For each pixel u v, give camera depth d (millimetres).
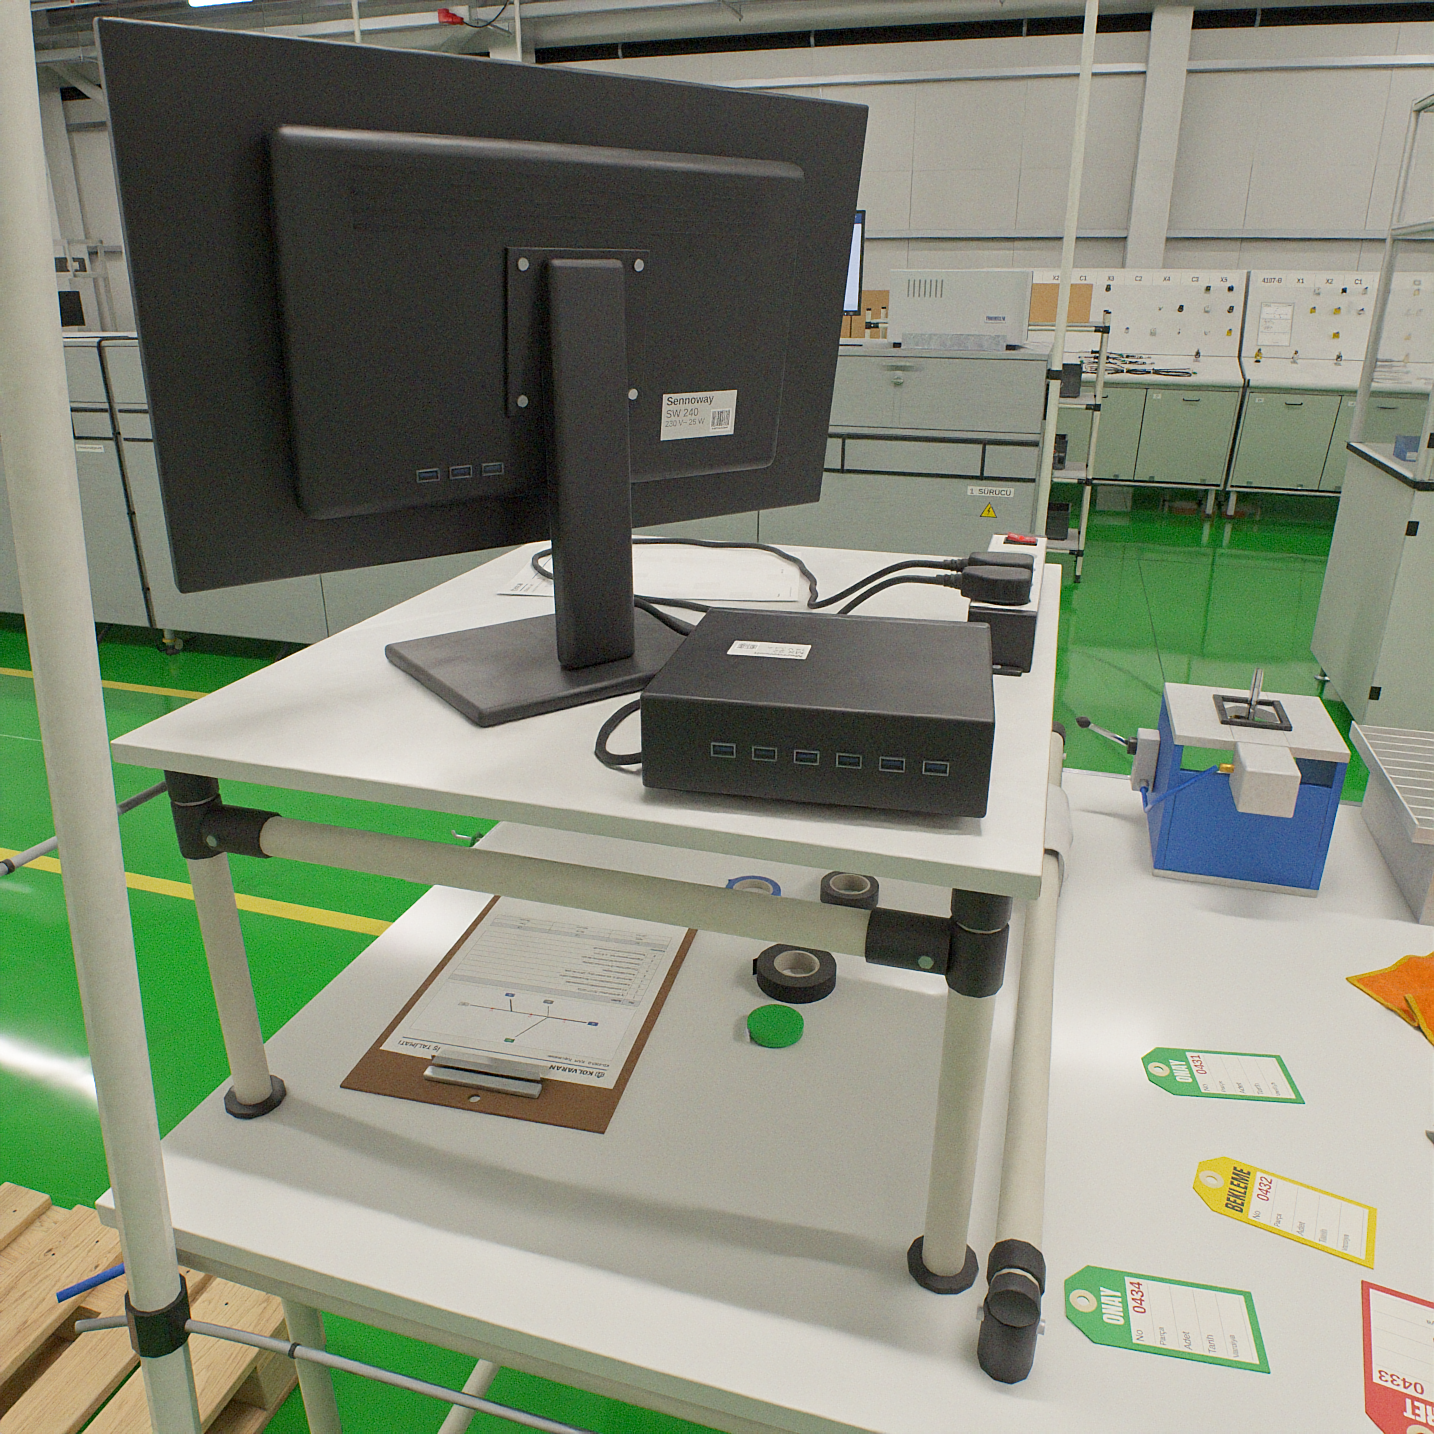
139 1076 677
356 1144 831
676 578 1140
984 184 9967
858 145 871
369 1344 1725
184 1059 2368
